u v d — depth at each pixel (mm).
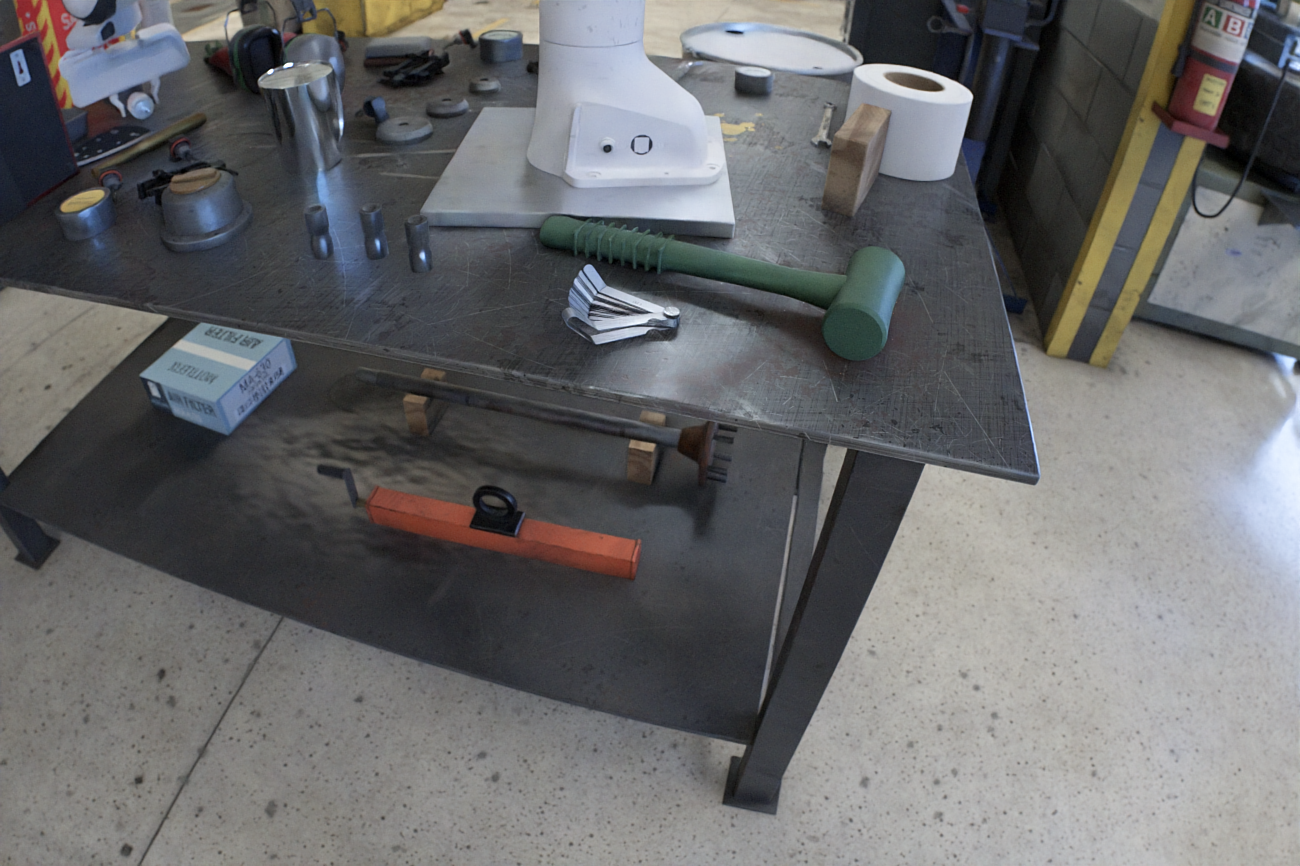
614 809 1141
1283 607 1462
